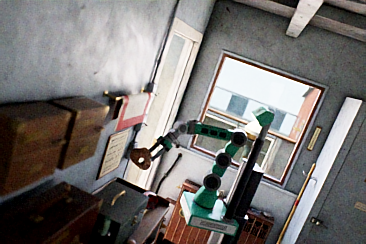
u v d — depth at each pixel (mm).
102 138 1686
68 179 1498
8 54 883
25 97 1012
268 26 2807
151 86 2031
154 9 1691
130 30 1521
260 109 1884
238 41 2889
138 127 2092
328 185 2385
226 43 2918
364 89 2680
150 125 3154
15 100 976
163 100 3084
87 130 1205
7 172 868
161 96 3084
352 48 2661
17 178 913
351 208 2366
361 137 2283
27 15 895
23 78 972
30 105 988
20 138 859
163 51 2010
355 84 2692
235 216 2086
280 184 2959
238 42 2890
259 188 3014
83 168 1606
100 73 1405
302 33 2744
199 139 5509
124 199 1572
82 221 1206
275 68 2830
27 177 957
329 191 2394
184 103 3097
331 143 2590
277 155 5181
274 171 5228
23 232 989
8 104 955
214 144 5453
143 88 1970
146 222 1785
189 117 3103
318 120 2805
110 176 2021
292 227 2754
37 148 949
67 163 1156
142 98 1782
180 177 3203
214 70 2980
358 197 2343
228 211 2003
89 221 1276
